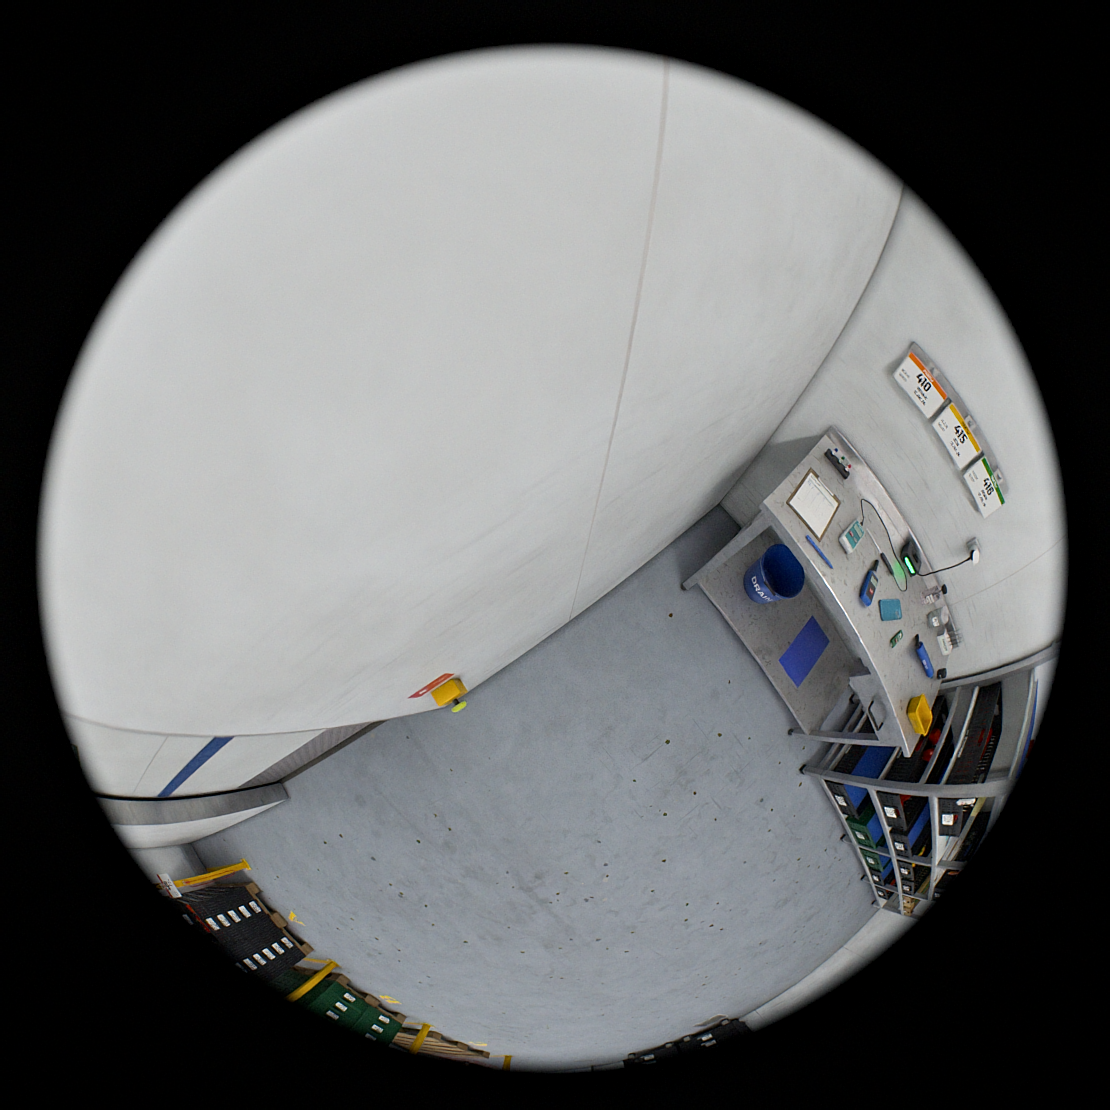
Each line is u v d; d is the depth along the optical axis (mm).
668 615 1633
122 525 62
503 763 1389
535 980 755
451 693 956
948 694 634
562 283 166
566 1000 624
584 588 1133
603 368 268
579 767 1380
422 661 641
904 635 674
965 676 521
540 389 247
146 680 116
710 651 1561
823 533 803
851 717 1247
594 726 1452
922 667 621
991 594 368
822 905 735
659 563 1730
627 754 1397
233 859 829
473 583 487
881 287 357
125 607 80
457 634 642
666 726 1439
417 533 301
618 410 345
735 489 1667
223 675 219
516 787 1345
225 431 102
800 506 833
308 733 941
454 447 243
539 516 446
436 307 137
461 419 224
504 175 79
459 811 1288
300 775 1282
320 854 1080
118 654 76
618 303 205
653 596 1669
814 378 867
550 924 1005
